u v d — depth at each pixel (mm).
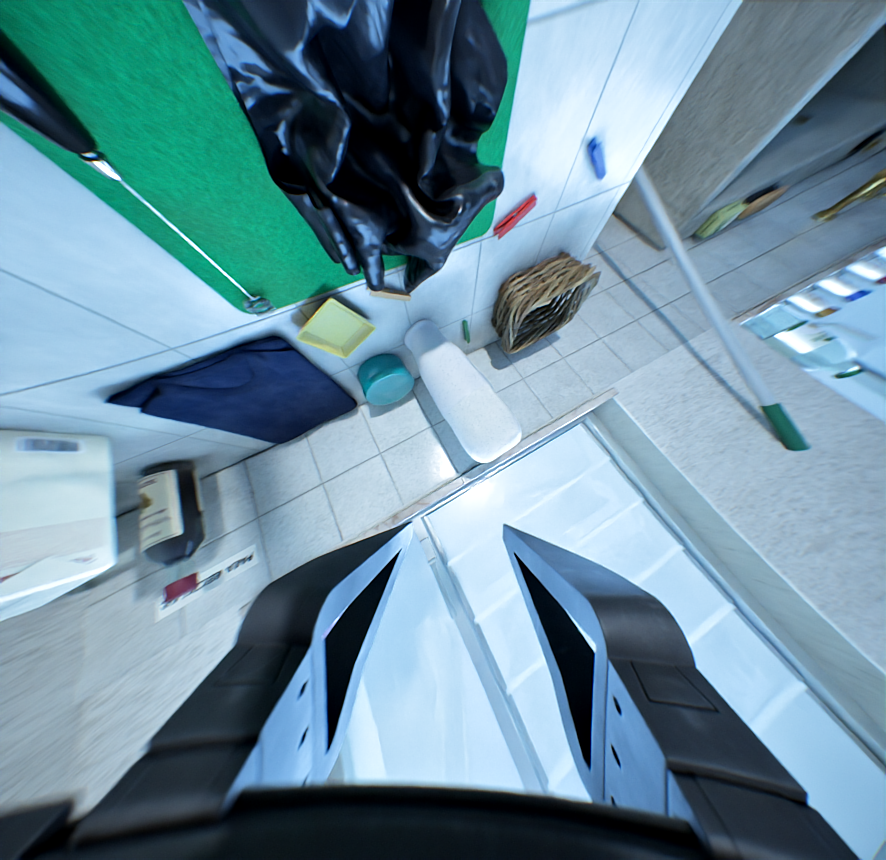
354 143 180
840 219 831
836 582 471
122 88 144
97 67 139
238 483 497
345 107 147
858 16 477
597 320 678
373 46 132
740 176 765
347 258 202
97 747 380
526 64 215
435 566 511
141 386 271
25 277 185
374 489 498
